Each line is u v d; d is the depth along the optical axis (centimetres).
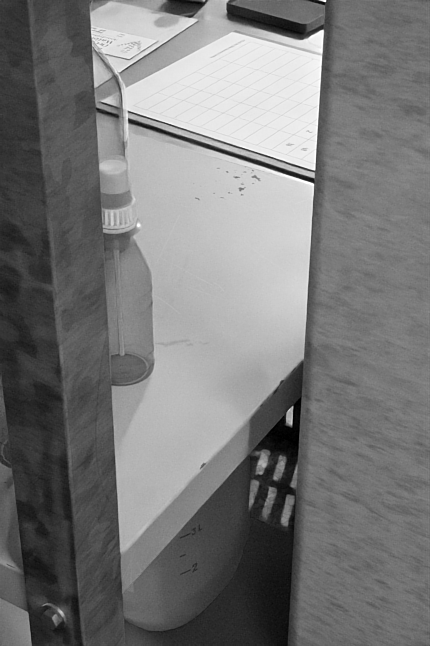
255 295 82.7
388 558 67.3
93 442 55.9
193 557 100.9
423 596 67.3
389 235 56.6
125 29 127.1
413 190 54.7
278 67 118.6
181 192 94.5
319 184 57.4
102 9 131.7
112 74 117.6
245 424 71.7
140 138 102.2
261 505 158.6
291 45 123.5
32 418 54.3
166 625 104.7
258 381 74.8
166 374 75.3
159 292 82.9
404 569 67.0
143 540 64.5
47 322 50.5
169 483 67.2
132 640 106.7
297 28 126.5
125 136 102.4
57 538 58.0
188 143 105.9
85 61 46.4
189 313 80.8
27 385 53.3
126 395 73.6
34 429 54.7
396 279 57.6
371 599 69.7
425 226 55.3
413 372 59.8
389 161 54.6
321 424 64.9
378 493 65.2
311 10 129.7
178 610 103.7
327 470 66.4
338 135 55.3
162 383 74.6
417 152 53.6
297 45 124.3
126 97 112.6
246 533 108.2
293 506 158.5
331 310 60.6
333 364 62.3
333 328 61.1
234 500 103.1
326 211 57.8
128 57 120.8
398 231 56.2
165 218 91.2
